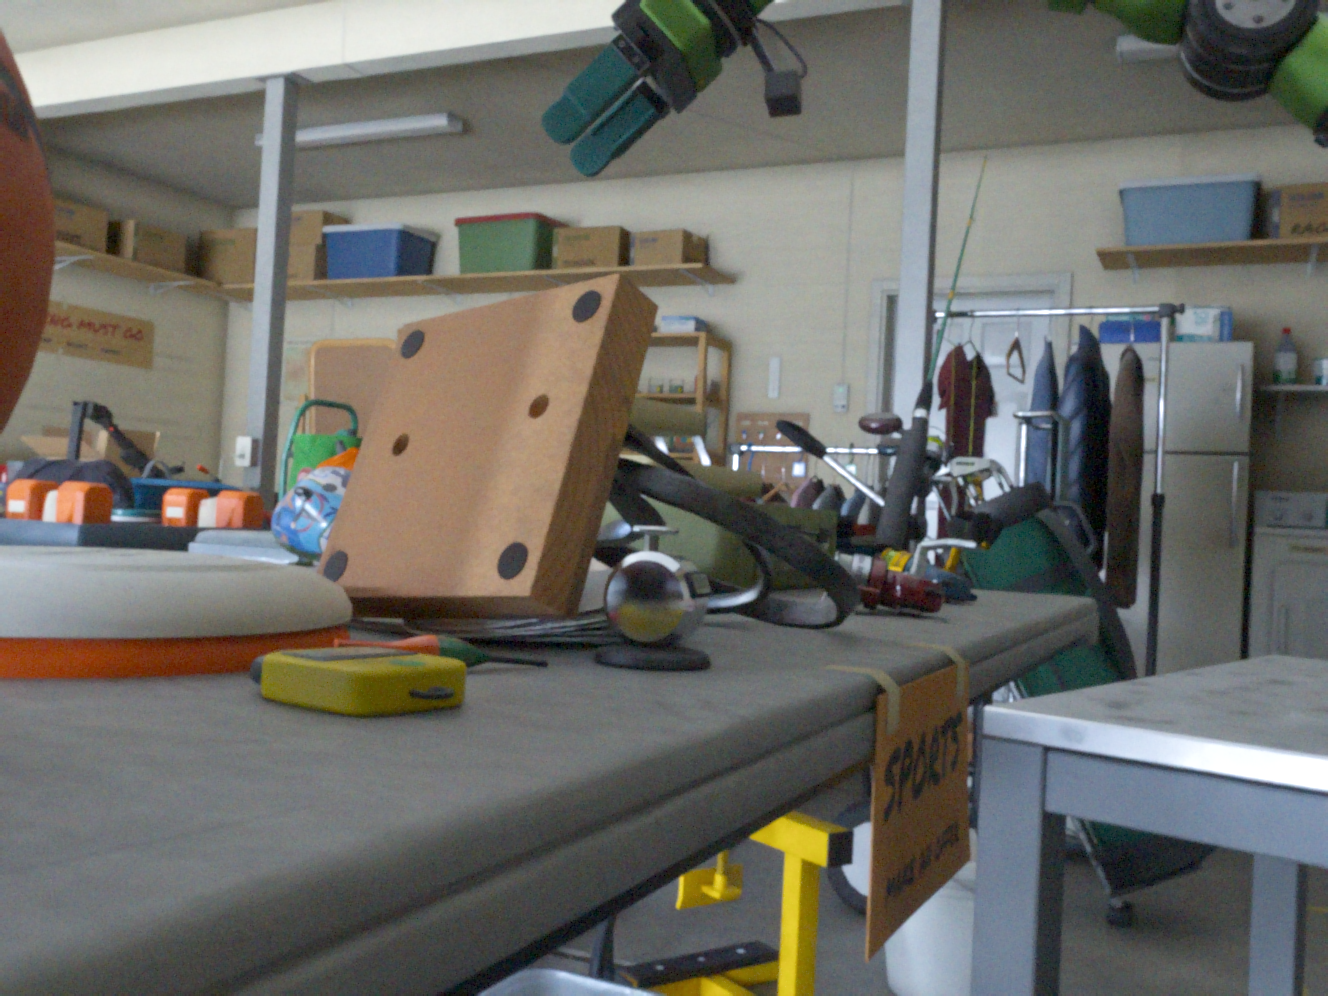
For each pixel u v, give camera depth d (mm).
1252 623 4858
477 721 438
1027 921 626
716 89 5463
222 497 1543
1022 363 4087
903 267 3750
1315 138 755
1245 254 5396
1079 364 3662
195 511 1579
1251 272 5585
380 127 6138
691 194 6791
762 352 6573
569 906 342
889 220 6309
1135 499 3630
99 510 1345
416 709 450
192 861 253
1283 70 753
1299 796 549
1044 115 5578
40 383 6933
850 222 6397
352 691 433
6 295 297
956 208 6166
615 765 379
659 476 761
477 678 551
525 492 675
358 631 729
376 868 269
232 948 230
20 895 226
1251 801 562
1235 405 4913
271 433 4846
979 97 5392
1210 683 814
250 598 542
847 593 827
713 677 599
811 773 535
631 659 613
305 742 384
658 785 399
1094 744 608
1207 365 4963
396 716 440
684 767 418
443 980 288
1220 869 3125
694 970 2090
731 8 856
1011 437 6116
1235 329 5603
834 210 6437
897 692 659
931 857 742
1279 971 1021
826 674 635
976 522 1101
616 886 368
